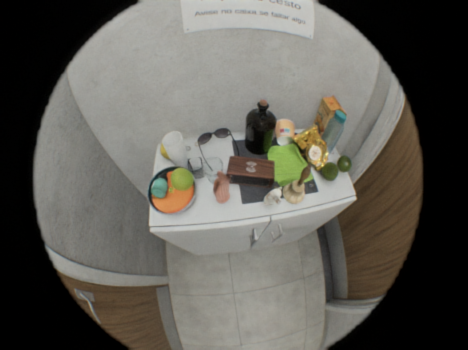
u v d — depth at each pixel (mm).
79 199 428
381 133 492
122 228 734
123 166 785
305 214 528
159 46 332
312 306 955
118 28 199
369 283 531
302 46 360
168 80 450
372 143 577
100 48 231
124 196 818
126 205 826
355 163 760
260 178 526
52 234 207
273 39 351
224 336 872
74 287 200
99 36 171
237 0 217
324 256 1198
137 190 996
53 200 259
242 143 671
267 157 633
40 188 177
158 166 632
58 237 242
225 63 430
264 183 548
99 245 497
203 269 1221
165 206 503
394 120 380
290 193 527
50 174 251
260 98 563
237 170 532
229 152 651
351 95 515
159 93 486
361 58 316
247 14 269
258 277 1170
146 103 507
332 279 1053
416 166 258
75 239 346
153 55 354
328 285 1040
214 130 682
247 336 863
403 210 382
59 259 190
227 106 584
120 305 445
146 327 531
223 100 559
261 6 235
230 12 262
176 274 1192
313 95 545
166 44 333
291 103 585
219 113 609
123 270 620
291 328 858
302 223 653
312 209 525
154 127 614
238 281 1162
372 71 348
